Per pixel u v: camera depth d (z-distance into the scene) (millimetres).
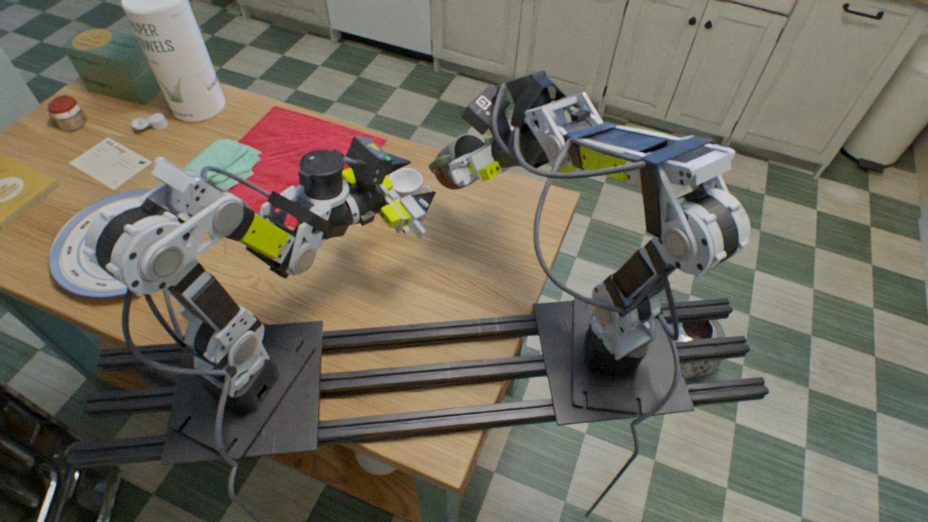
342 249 1127
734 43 2285
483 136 2702
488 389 960
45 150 1264
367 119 2744
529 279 1101
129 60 1290
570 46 2573
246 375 820
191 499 1672
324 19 2986
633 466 1785
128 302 663
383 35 2927
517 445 1812
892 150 2589
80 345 1577
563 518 1684
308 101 2810
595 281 2214
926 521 1712
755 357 2038
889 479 1788
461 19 2682
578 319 996
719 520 1696
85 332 1990
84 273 1049
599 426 1861
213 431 850
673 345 849
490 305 1062
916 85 2340
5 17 3173
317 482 1718
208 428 853
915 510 1731
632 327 830
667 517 1696
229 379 771
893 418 1914
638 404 915
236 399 824
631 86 2606
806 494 1751
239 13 3273
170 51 1190
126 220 571
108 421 1802
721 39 2293
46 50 2993
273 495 1689
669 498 1730
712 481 1766
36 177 1191
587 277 2225
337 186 822
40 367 1903
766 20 2170
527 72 2763
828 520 1706
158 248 577
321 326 979
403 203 919
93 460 834
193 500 1670
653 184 625
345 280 1083
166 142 1294
